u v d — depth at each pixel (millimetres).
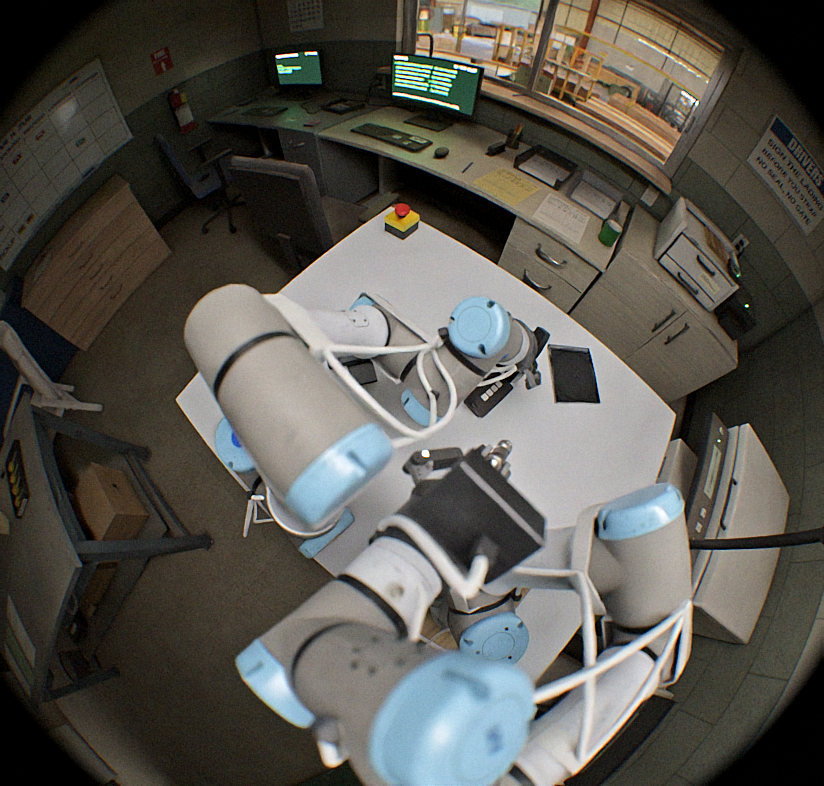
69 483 1210
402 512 221
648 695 90
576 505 549
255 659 109
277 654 113
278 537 1271
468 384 337
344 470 148
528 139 1256
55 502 468
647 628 128
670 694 359
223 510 1293
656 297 979
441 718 50
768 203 465
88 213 1055
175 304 1700
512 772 60
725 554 395
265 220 1058
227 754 687
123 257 1465
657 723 296
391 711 57
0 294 667
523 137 1264
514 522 141
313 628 123
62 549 387
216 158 1323
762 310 835
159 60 738
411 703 58
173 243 1924
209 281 1765
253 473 357
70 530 465
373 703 63
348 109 1338
